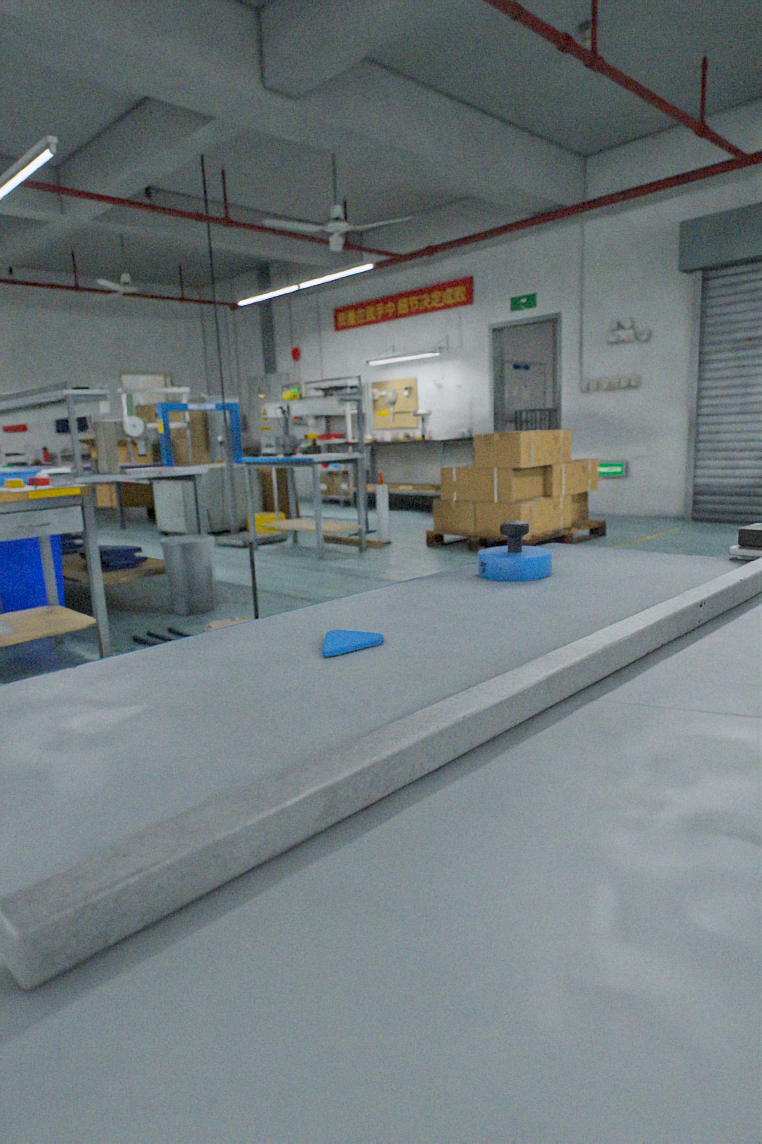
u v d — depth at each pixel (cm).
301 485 1094.7
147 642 344.4
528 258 754.0
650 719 33.9
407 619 53.9
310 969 19.0
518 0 432.9
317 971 19.0
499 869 22.9
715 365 635.1
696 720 33.5
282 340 1067.6
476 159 582.3
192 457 821.1
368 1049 16.5
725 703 35.3
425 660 44.1
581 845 24.0
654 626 42.8
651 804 26.4
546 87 546.5
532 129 622.9
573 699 36.8
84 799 28.8
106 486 868.4
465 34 467.5
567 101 572.0
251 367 1134.2
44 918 18.6
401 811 26.7
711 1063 15.7
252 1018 17.5
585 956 19.0
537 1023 17.0
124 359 1123.2
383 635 50.0
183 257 999.4
